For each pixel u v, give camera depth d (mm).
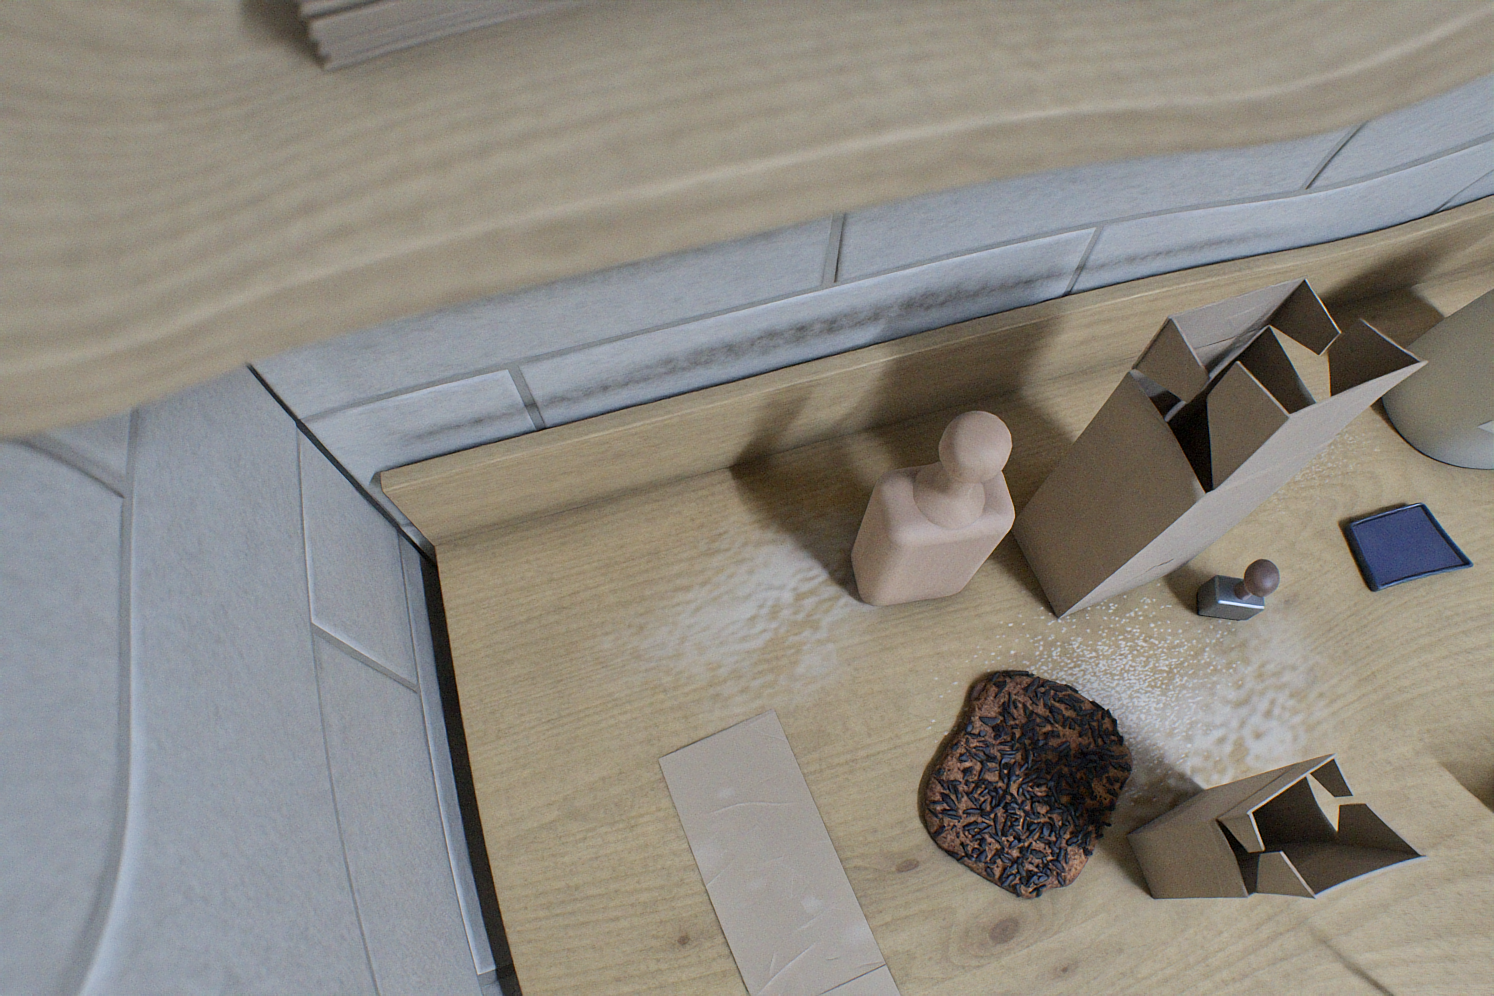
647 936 600
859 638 699
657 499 754
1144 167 591
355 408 576
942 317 704
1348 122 210
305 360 512
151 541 331
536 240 170
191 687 334
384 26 182
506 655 691
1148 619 706
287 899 353
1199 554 732
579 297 543
